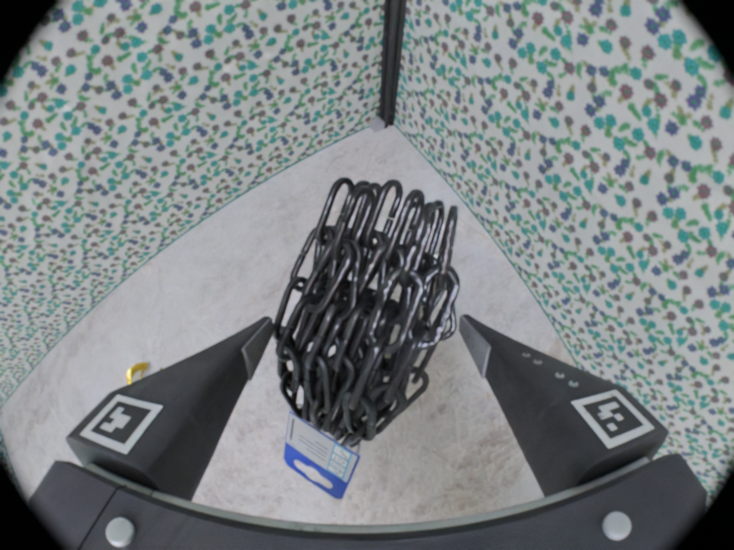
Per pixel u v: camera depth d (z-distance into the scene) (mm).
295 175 446
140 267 402
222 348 97
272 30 229
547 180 262
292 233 419
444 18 232
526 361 85
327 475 162
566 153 221
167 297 390
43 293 267
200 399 69
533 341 377
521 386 77
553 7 135
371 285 398
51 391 331
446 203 434
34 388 327
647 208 169
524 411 72
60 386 336
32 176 160
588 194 223
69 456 298
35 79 102
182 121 260
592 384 66
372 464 333
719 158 90
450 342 378
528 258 363
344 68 330
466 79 272
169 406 60
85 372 349
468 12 204
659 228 165
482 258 410
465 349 375
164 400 62
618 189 188
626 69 122
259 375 363
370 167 450
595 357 316
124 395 60
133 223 324
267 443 338
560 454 52
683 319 167
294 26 238
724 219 103
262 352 119
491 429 344
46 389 330
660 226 163
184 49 191
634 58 111
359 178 445
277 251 411
